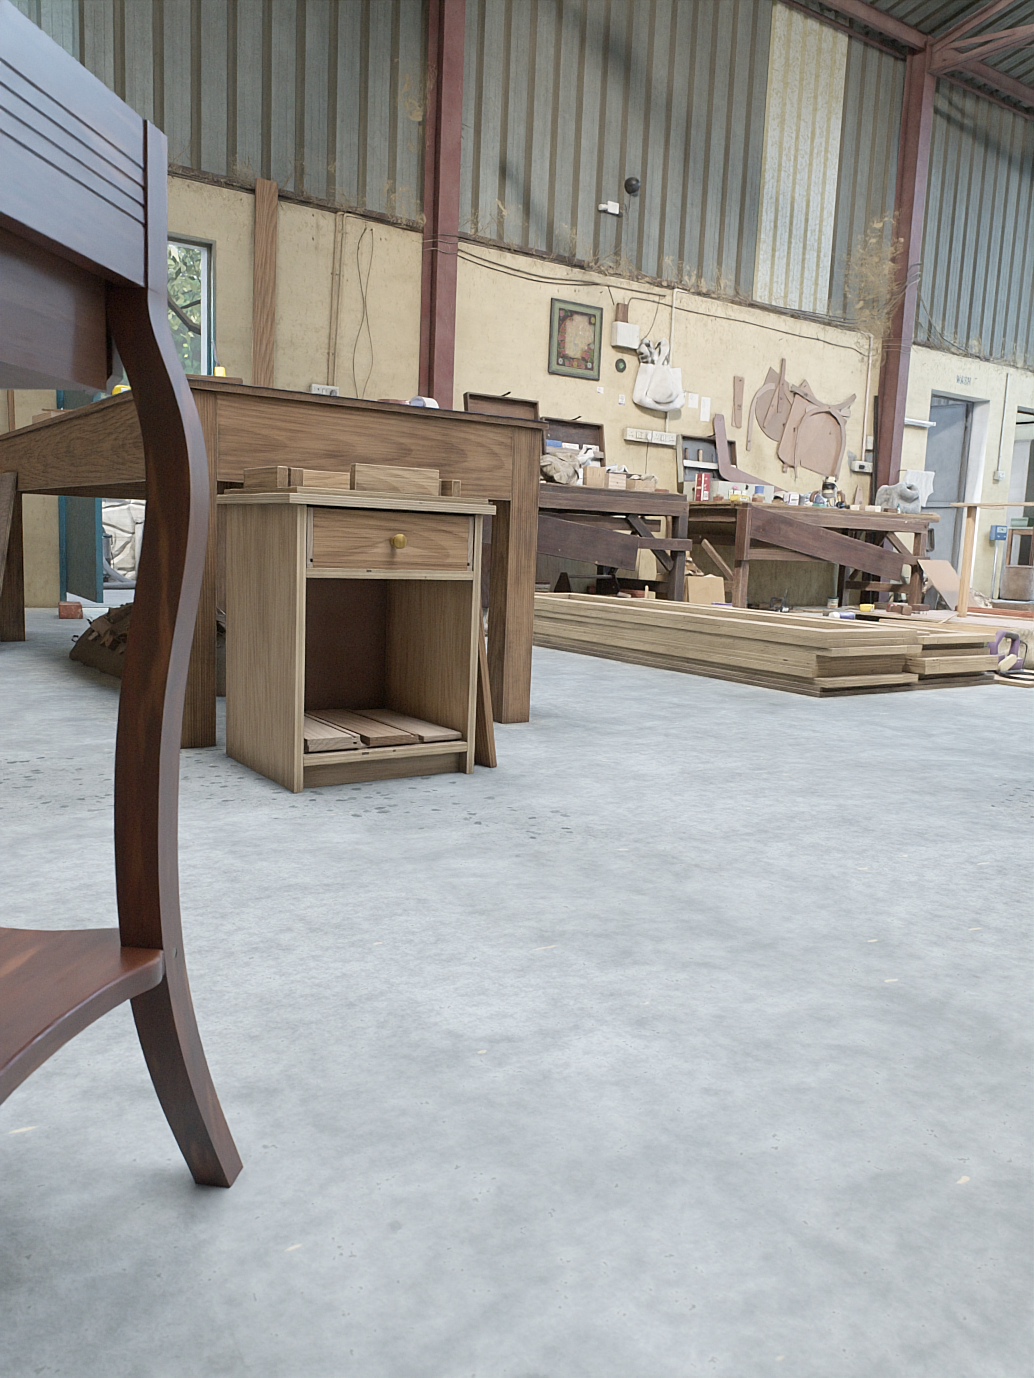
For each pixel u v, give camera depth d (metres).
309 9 6.418
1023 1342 0.670
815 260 9.189
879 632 3.738
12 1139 0.843
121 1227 0.743
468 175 7.178
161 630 0.706
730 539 8.795
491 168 7.270
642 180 8.048
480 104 7.169
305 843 1.674
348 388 6.788
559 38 7.453
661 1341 0.658
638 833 1.814
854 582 9.584
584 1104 0.932
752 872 1.622
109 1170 0.808
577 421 7.601
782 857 1.708
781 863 1.675
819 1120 0.922
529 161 7.451
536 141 7.443
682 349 8.337
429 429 2.583
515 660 2.824
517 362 7.485
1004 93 10.314
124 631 3.451
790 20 8.661
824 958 1.290
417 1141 0.864
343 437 2.458
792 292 9.082
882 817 1.996
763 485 8.327
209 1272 0.702
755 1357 0.648
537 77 7.378
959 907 1.500
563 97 7.520
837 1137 0.896
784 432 9.083
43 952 0.717
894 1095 0.970
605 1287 0.704
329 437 2.439
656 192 8.106
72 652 3.807
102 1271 0.699
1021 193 10.745
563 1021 1.091
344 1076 0.963
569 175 7.637
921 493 9.860
